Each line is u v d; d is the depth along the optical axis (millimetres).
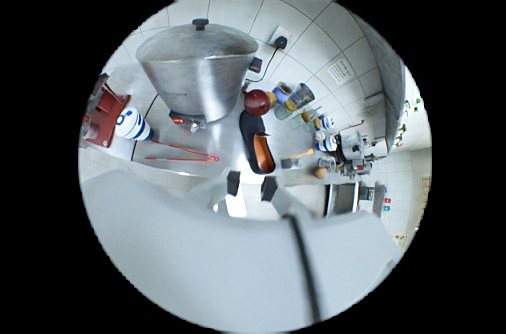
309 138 511
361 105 371
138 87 163
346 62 183
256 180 347
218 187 54
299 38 172
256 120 304
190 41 62
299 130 481
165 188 748
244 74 178
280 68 351
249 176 338
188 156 264
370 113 381
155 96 213
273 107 428
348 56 151
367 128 551
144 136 168
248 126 297
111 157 383
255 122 297
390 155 741
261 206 1172
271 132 401
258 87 412
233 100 257
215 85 148
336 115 585
